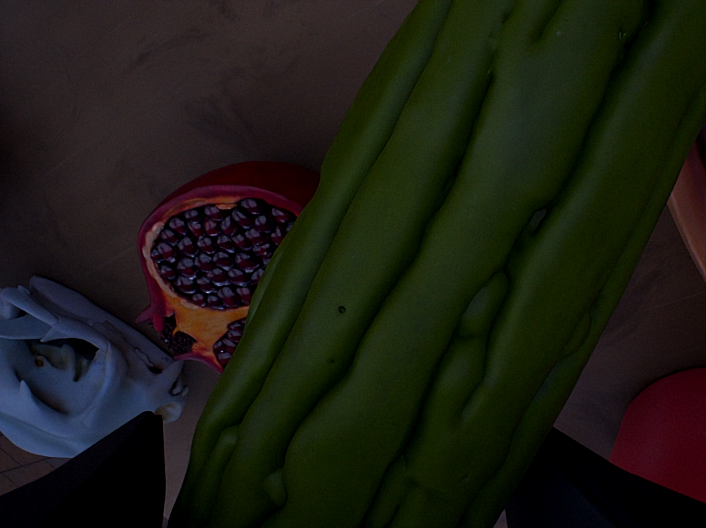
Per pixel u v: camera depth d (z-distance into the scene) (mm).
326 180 85
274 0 254
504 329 78
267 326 87
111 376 347
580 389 330
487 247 76
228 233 257
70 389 348
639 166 77
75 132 310
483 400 79
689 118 83
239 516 86
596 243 77
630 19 73
